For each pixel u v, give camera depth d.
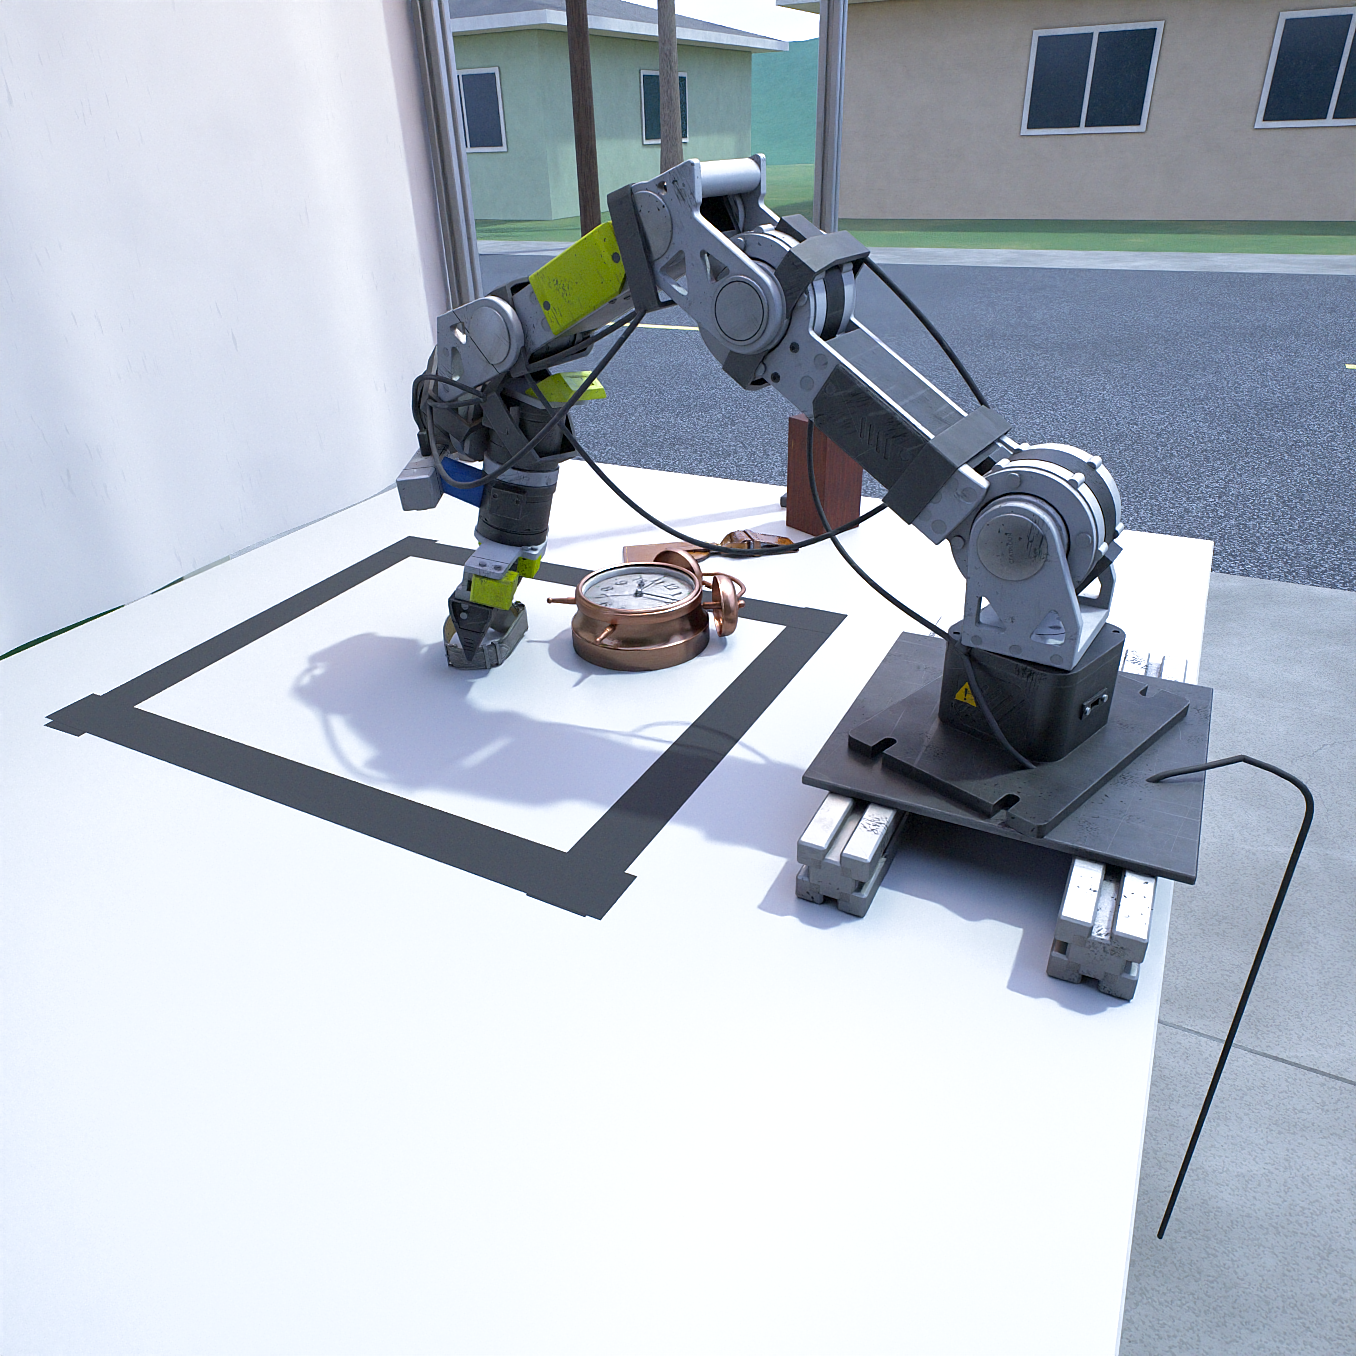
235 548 1.034
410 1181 0.403
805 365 0.549
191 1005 0.490
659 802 0.624
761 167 0.578
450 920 0.537
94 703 0.760
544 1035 0.466
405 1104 0.435
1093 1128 0.414
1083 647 0.535
